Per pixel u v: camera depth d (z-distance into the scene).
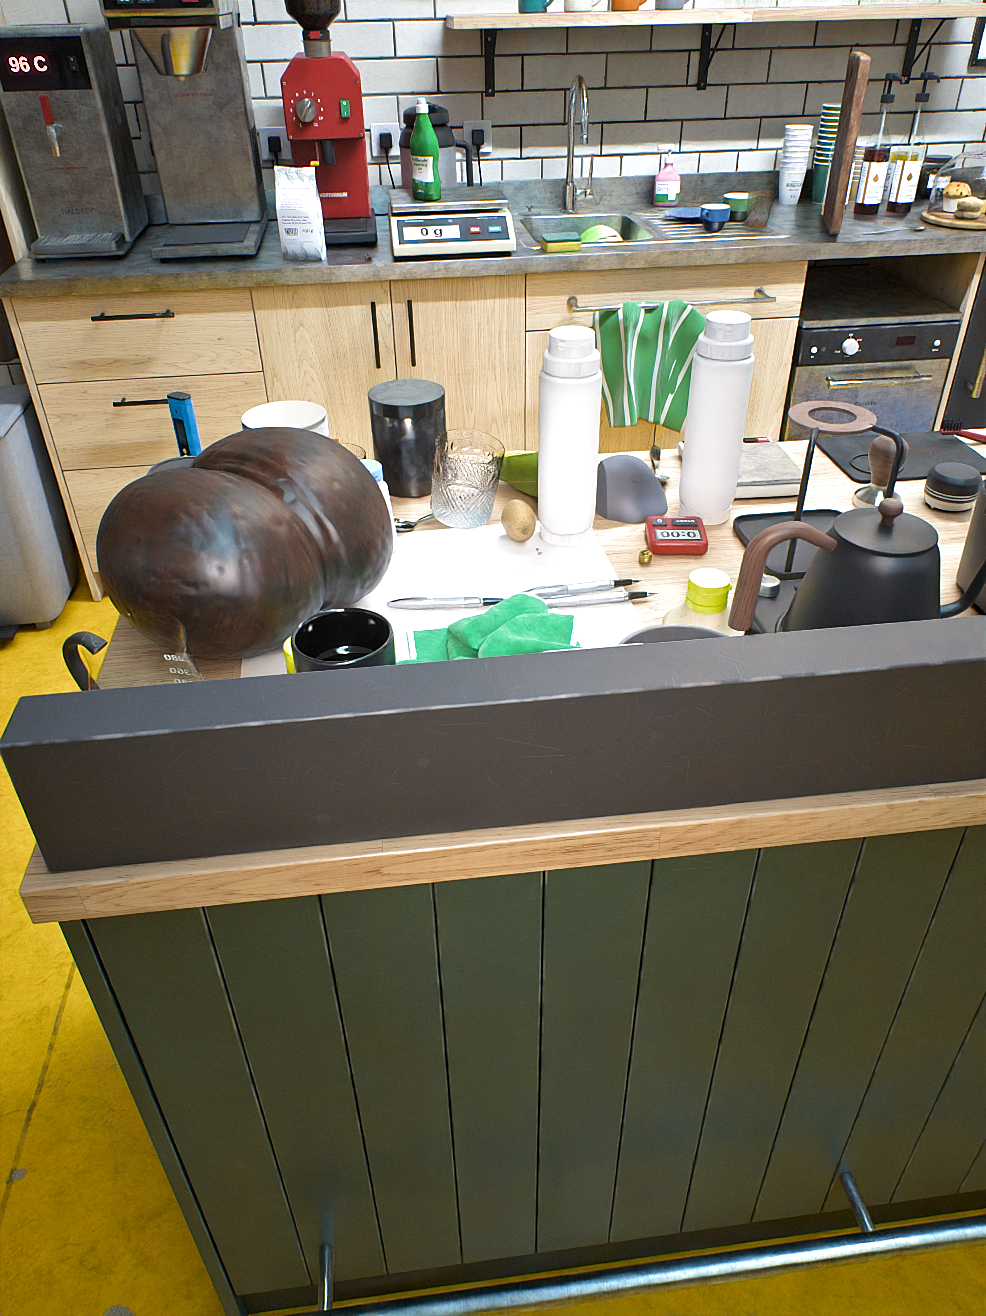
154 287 2.343
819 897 0.906
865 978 0.993
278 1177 1.077
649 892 0.876
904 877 0.905
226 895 0.755
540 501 1.140
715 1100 1.097
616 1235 1.265
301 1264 1.203
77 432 2.544
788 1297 1.309
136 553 0.872
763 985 0.978
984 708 0.760
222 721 0.682
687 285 2.518
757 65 2.798
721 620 0.960
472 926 0.868
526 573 1.105
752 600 0.874
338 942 0.859
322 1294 1.135
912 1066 1.107
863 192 2.717
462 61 2.702
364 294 2.431
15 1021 1.682
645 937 0.910
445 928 0.865
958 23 2.799
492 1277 1.328
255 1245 1.160
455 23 2.453
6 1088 1.579
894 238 2.511
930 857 0.892
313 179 2.333
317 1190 1.104
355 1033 0.940
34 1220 1.407
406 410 1.203
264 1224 1.134
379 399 1.218
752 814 0.780
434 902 0.897
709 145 2.906
